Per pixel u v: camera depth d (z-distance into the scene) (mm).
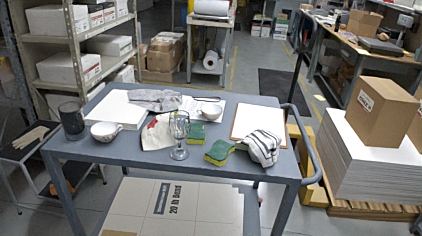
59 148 853
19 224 1452
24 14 1377
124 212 1379
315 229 1611
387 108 1483
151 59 3339
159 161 838
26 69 1450
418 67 2180
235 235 1318
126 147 888
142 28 6174
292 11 6245
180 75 3710
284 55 4986
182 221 1361
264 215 1689
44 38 1341
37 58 1548
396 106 1473
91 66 1600
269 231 1584
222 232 1320
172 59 3462
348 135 1738
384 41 2290
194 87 3381
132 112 1038
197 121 1069
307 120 2831
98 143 895
